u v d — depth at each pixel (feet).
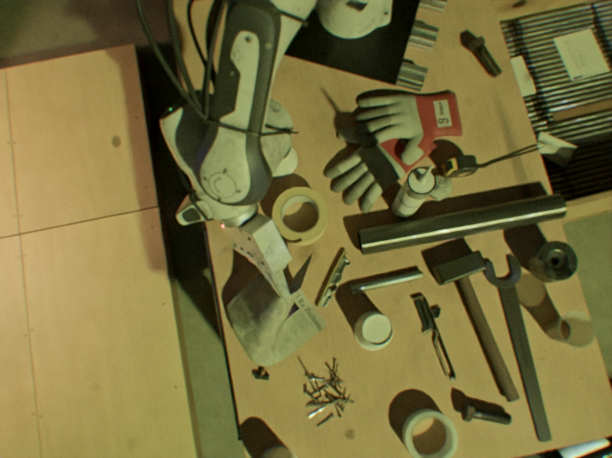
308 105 3.884
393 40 3.812
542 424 3.399
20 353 5.935
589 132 6.056
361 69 3.767
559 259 3.435
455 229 3.519
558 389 3.468
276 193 3.749
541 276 3.441
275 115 2.312
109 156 6.405
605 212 6.576
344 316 3.573
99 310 6.029
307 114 3.870
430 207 3.723
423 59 3.955
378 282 3.561
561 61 6.243
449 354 3.518
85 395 5.840
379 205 3.728
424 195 3.091
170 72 1.847
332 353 3.523
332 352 3.525
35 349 5.943
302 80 3.925
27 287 6.086
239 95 1.920
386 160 3.682
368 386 3.479
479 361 3.508
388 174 3.653
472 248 3.662
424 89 3.905
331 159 3.798
